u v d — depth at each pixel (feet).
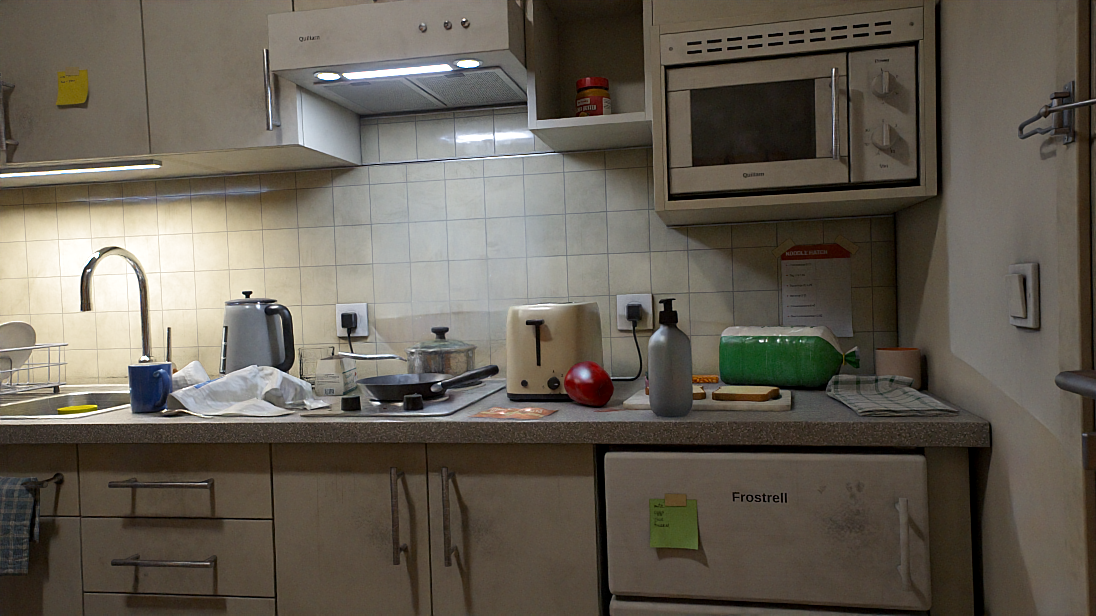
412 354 5.858
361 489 4.741
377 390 5.120
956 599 4.170
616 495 4.338
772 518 4.178
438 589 4.664
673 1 5.149
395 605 4.721
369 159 6.652
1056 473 3.232
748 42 4.830
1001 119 3.714
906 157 4.708
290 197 6.804
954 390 4.548
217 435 4.799
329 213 6.739
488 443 4.575
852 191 4.739
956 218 4.417
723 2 5.088
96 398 6.704
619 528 4.340
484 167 6.458
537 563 4.541
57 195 7.249
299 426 4.692
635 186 6.221
